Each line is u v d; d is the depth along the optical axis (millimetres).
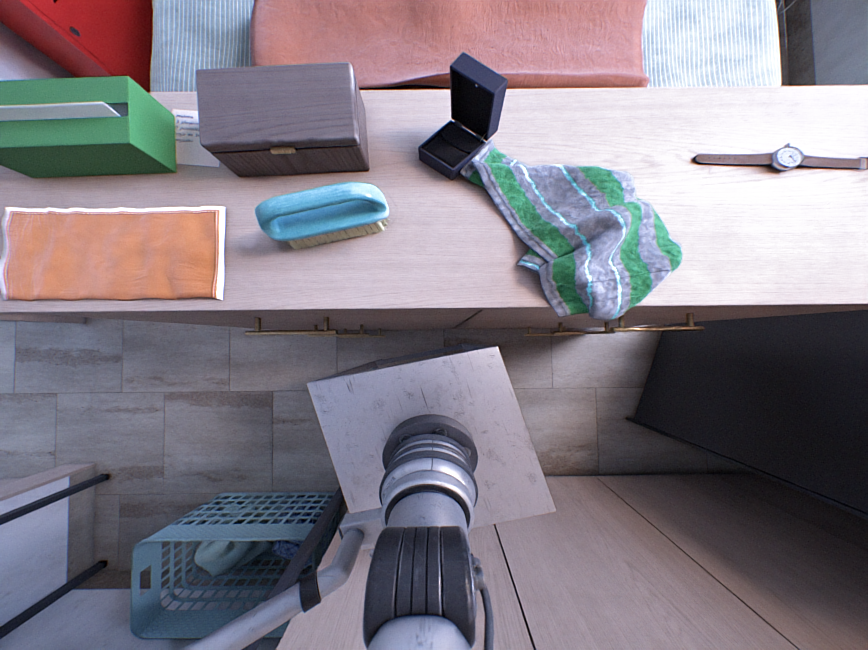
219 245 317
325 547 887
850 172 324
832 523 724
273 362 1075
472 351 485
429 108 327
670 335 995
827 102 327
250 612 227
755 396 683
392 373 484
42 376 1074
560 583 555
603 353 1076
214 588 915
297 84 271
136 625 781
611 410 1069
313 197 244
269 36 452
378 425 481
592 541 669
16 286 314
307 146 279
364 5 467
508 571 585
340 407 482
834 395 555
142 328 1080
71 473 991
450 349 944
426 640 138
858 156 325
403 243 322
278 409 1069
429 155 304
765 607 501
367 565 604
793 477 571
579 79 455
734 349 768
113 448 1064
